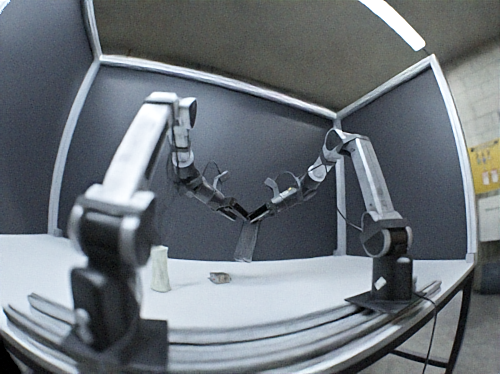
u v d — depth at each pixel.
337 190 1.408
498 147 1.591
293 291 0.540
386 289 0.329
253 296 0.479
